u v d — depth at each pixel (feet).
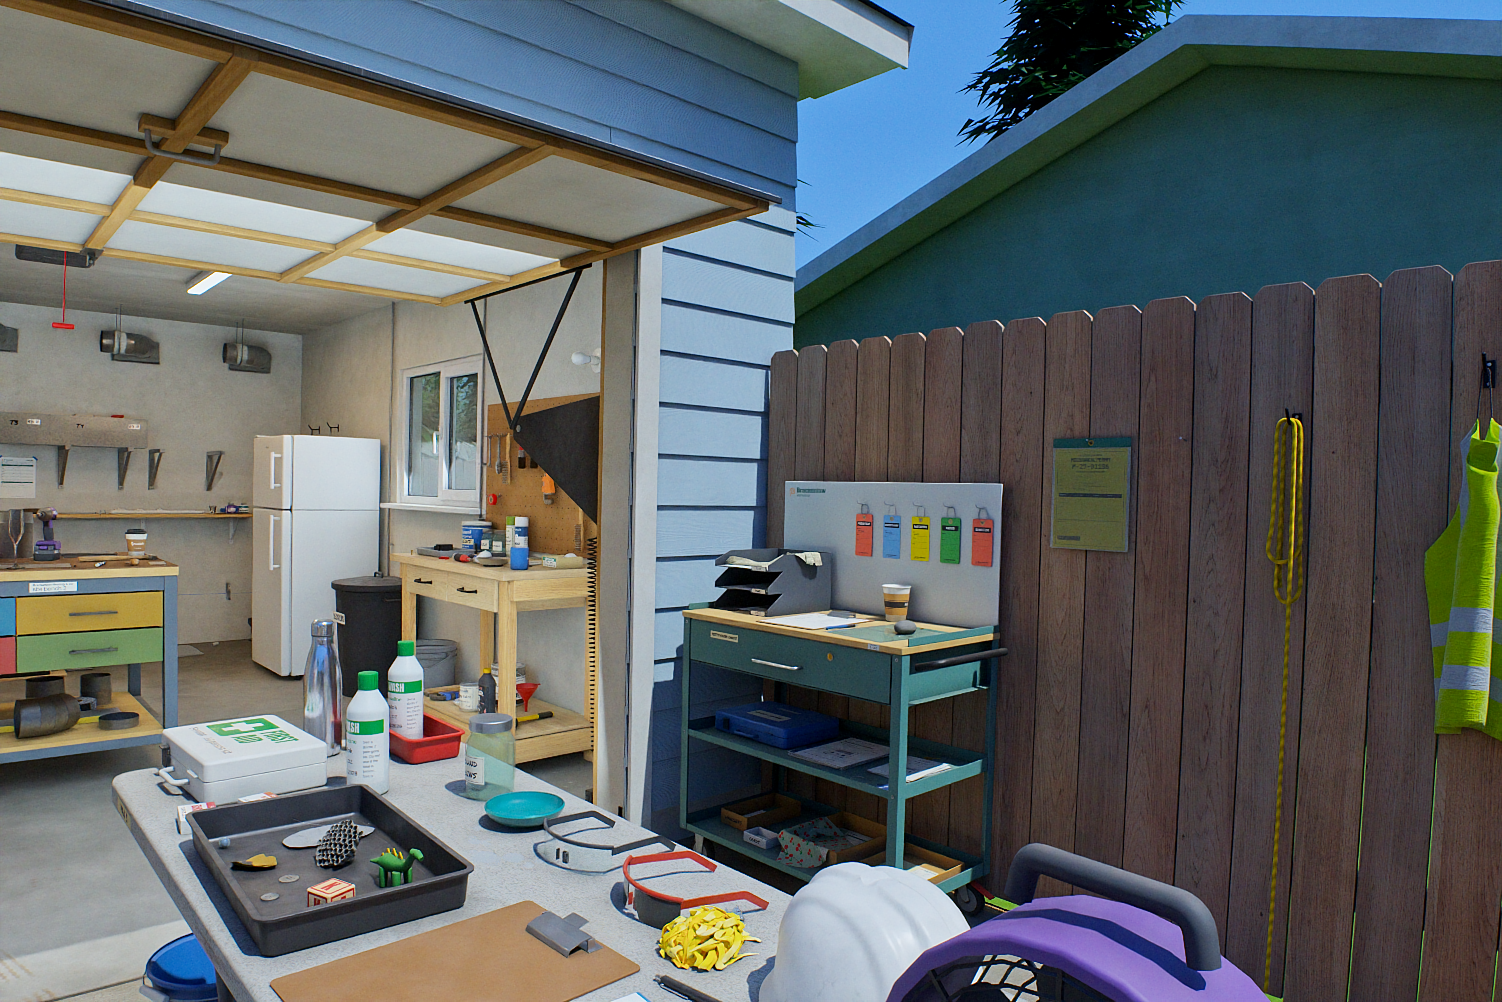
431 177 7.997
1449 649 6.112
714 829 10.195
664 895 3.590
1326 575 7.088
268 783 4.946
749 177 11.400
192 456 22.900
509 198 8.577
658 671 10.665
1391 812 6.732
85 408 21.282
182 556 22.808
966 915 9.105
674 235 9.453
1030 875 1.576
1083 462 8.557
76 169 7.733
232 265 11.333
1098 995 1.499
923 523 9.734
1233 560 7.610
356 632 17.621
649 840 4.251
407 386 19.804
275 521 19.112
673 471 10.725
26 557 12.932
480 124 6.607
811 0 10.598
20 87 6.038
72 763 12.966
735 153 11.202
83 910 8.518
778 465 11.522
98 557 12.745
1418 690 6.620
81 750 11.758
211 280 16.949
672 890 3.965
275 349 24.169
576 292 14.747
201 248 10.489
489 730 5.027
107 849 9.994
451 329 17.998
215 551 23.328
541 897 3.857
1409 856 6.635
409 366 19.442
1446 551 6.462
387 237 9.992
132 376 21.931
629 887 3.984
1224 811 7.636
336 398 22.646
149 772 5.278
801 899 3.049
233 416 23.525
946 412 9.711
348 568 19.740
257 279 17.797
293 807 4.519
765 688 11.677
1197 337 7.827
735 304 11.269
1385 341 6.787
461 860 3.812
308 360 24.229
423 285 12.428
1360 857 6.877
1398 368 6.725
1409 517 6.675
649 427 10.361
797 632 8.946
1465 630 6.016
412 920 3.603
